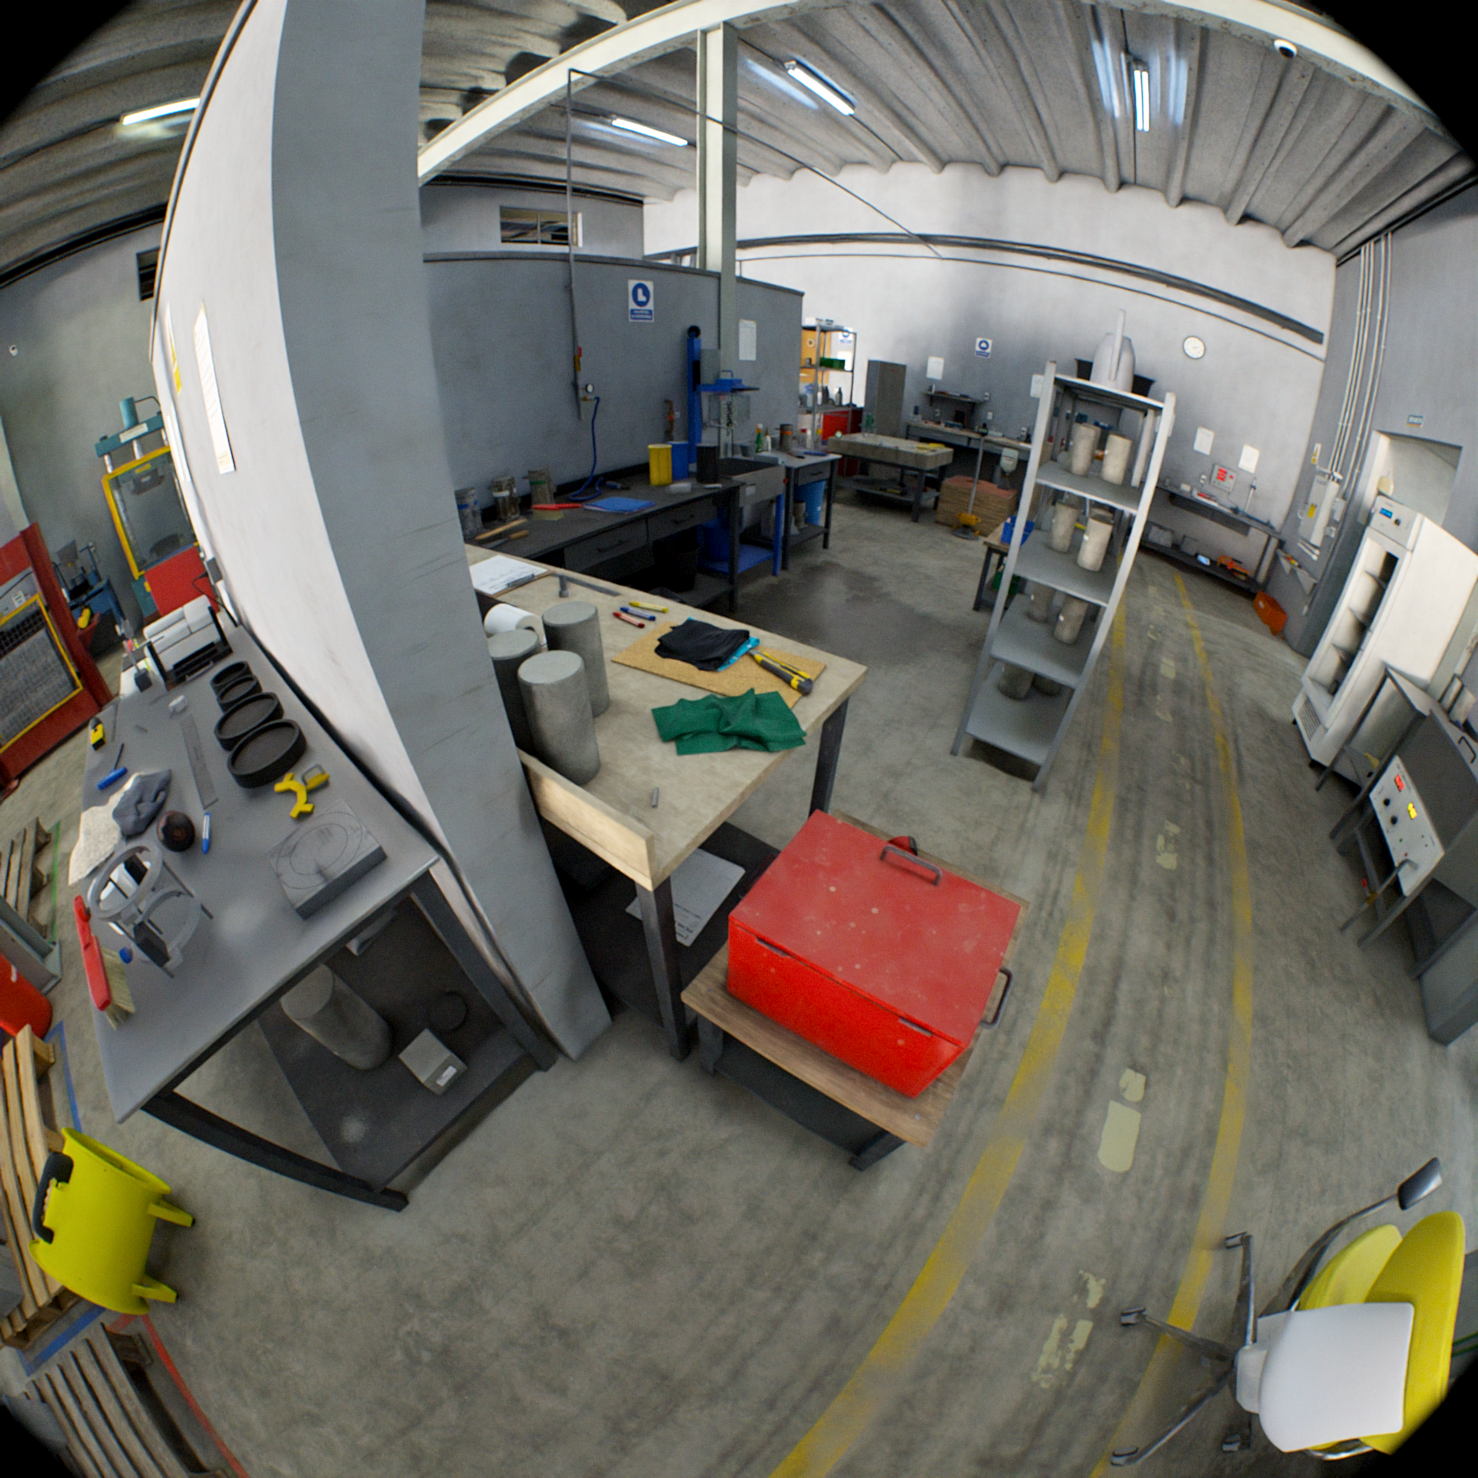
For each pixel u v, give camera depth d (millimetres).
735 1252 945
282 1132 1021
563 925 1026
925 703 2572
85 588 2975
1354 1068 937
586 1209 1011
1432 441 1212
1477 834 747
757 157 4482
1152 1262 753
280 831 747
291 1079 1005
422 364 414
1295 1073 1019
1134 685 2796
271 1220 822
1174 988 1363
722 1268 915
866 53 1986
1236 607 4219
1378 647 1608
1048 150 2802
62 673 2226
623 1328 794
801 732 966
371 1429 464
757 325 3224
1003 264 4523
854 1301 839
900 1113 800
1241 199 1868
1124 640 3266
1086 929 1578
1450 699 1188
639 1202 1033
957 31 1402
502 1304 806
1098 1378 555
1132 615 3643
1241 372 3529
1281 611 3924
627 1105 1222
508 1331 756
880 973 734
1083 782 2137
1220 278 3003
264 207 212
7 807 1814
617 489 2698
